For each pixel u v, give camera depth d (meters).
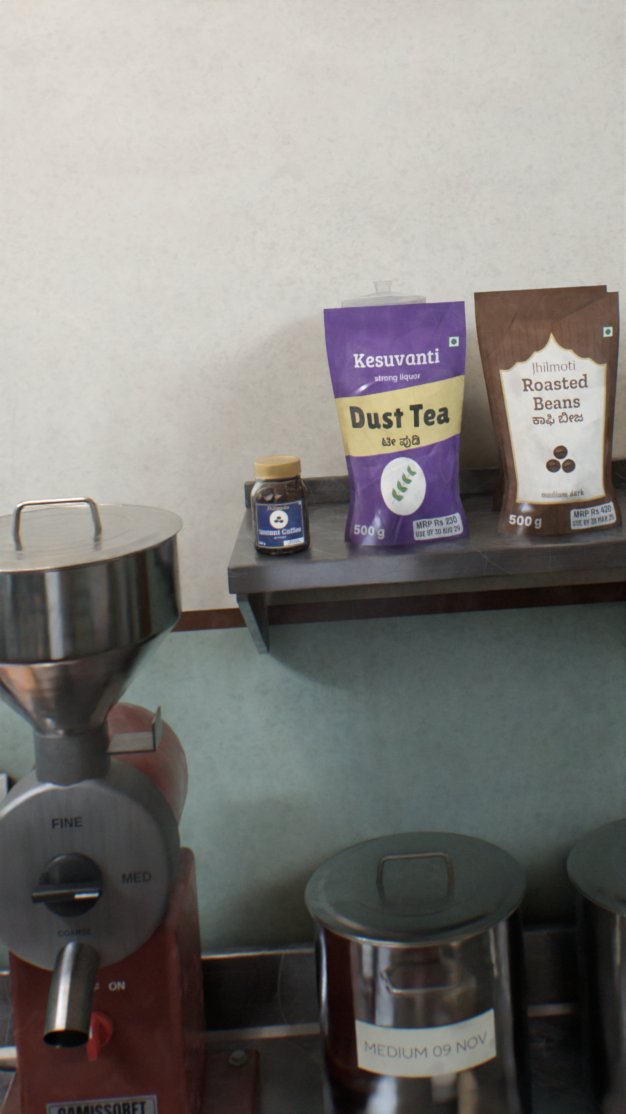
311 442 1.696
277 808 1.716
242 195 1.678
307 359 1.691
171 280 1.679
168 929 1.409
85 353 1.680
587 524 1.483
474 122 1.685
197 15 1.665
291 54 1.672
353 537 1.488
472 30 1.679
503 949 1.470
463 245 1.691
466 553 1.438
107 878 1.336
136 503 1.691
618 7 1.685
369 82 1.677
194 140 1.672
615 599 1.720
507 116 1.686
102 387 1.682
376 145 1.681
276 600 1.703
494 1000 1.459
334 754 1.716
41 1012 1.403
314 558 1.439
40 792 1.336
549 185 1.692
